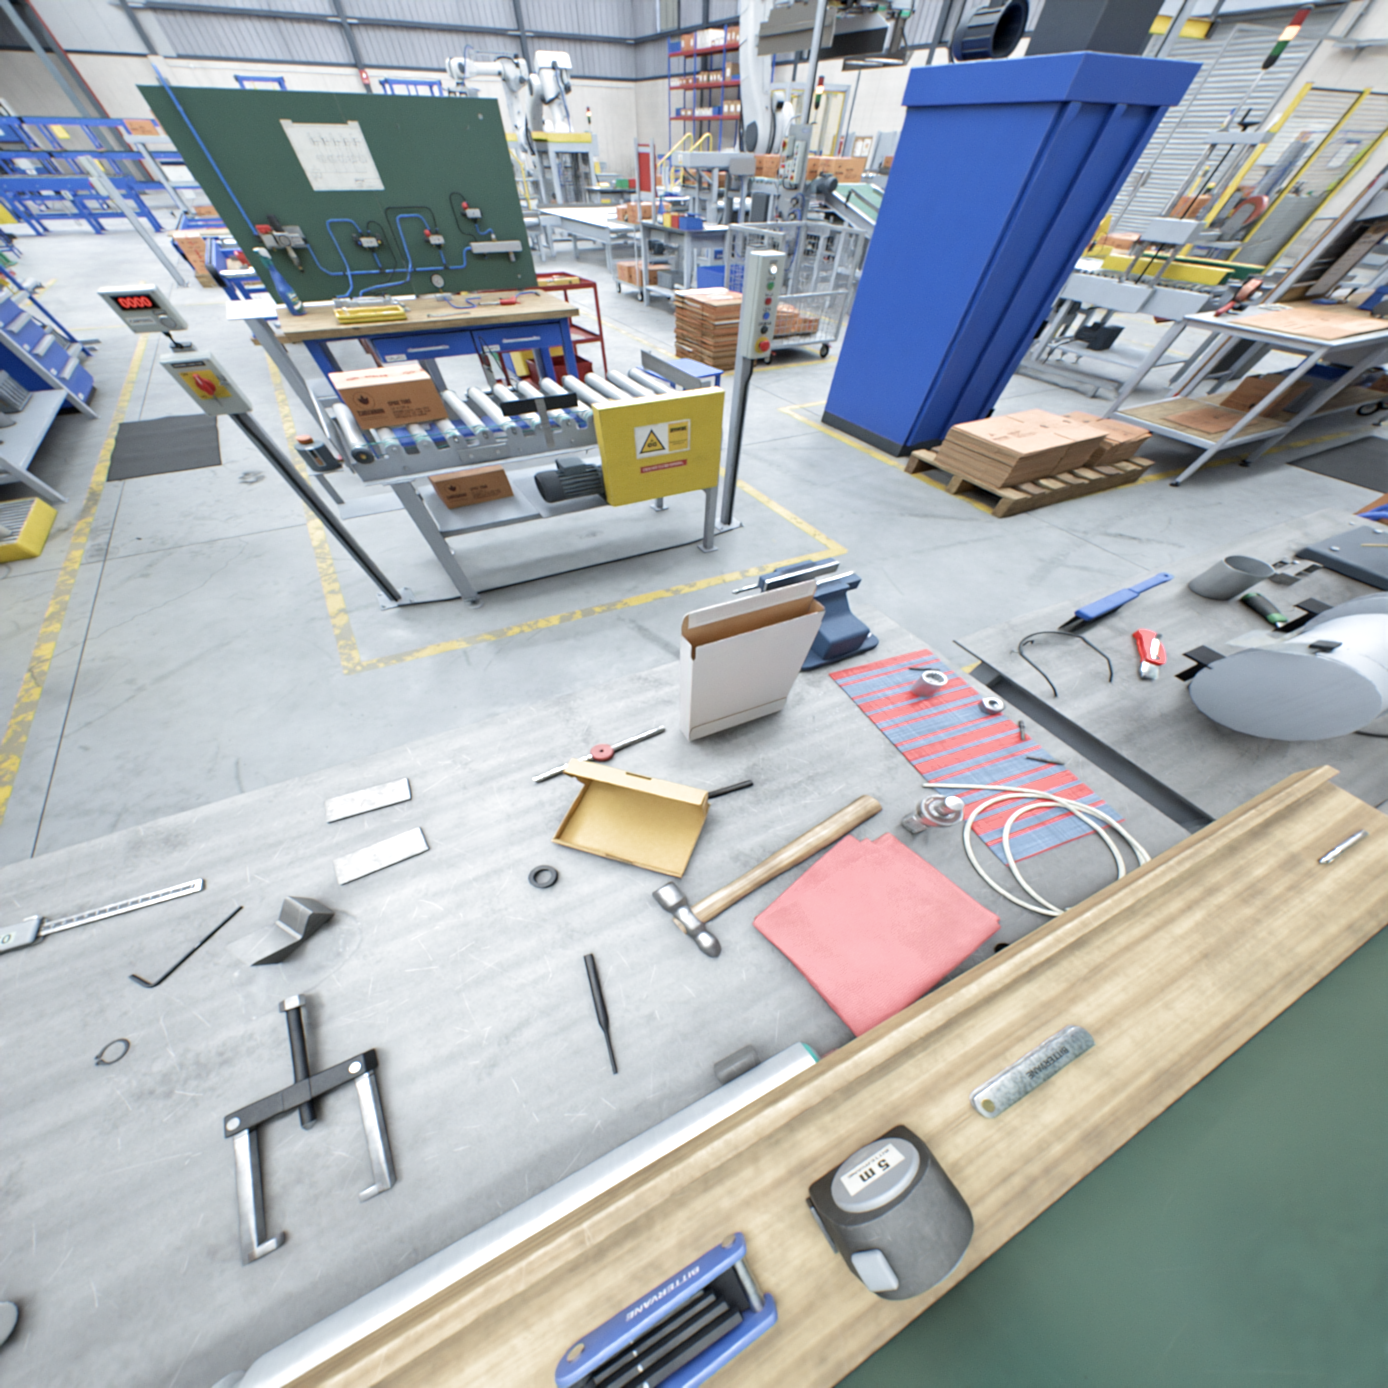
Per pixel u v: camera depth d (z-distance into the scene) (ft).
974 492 9.422
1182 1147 0.875
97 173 18.306
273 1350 1.034
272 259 7.406
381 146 6.915
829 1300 0.806
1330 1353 0.544
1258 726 2.364
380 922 1.723
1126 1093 0.986
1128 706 2.739
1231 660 2.325
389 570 7.523
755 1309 0.780
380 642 6.457
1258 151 17.660
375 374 4.934
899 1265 0.705
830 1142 0.933
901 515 8.809
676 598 7.146
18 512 7.996
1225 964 1.144
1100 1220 0.814
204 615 6.776
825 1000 1.582
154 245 19.706
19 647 6.318
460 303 8.318
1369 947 1.160
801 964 1.602
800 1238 0.851
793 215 17.724
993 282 7.610
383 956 1.652
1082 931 1.144
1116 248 27.685
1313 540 3.924
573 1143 1.350
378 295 8.225
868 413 10.443
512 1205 1.271
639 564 7.705
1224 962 1.147
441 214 7.719
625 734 2.277
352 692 5.874
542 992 1.587
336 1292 1.172
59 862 1.850
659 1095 1.420
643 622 6.784
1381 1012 0.961
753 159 18.537
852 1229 0.742
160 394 12.411
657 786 1.624
